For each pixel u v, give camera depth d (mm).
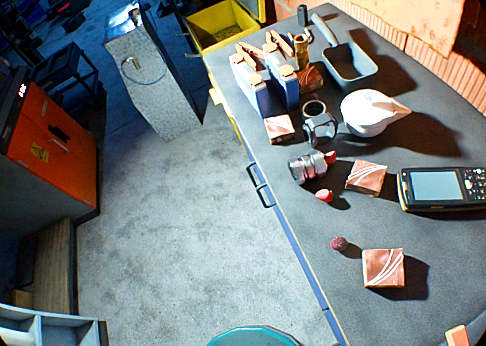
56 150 1483
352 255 376
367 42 613
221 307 1214
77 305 1410
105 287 1428
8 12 4939
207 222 1477
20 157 1174
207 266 1341
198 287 1295
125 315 1310
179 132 1881
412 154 431
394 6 417
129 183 1805
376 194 405
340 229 401
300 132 521
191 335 1178
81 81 2100
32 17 5370
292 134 505
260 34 752
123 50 1294
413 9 383
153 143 1955
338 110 525
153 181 1753
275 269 1243
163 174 1762
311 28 703
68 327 1187
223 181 1597
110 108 2389
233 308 1198
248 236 1367
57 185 1369
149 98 1578
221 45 1235
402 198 382
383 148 453
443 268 329
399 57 559
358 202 415
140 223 1599
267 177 487
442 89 482
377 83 535
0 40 5673
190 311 1240
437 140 431
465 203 340
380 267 337
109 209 1729
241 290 1233
